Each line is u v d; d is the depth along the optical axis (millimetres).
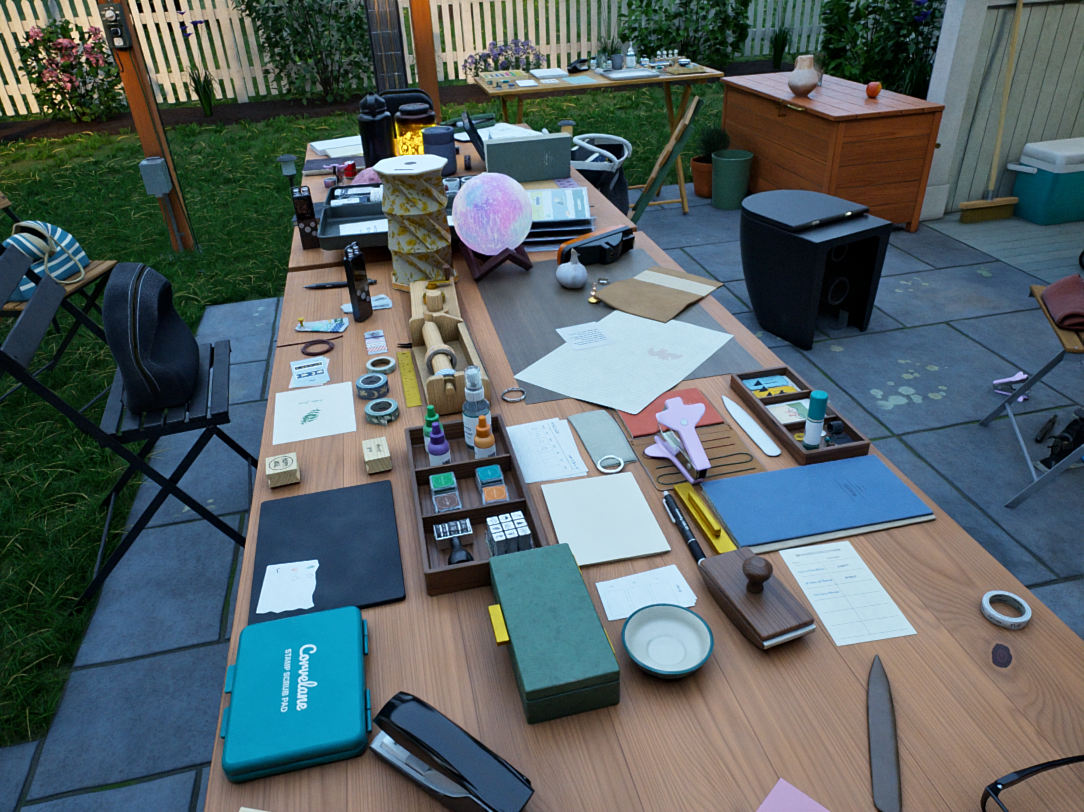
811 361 2674
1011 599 716
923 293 3109
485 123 2605
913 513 825
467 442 960
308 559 806
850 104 3530
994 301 3014
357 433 1023
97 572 1804
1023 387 2195
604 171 2319
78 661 1664
